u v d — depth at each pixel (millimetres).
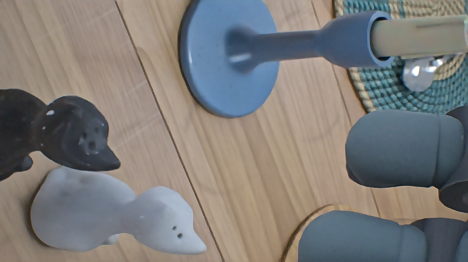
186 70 521
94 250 478
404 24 445
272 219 595
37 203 438
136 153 499
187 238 390
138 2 497
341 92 653
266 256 591
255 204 581
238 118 565
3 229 432
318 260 148
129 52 493
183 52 519
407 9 715
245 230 574
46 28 449
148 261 509
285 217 606
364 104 671
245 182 572
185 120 529
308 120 622
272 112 591
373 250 146
